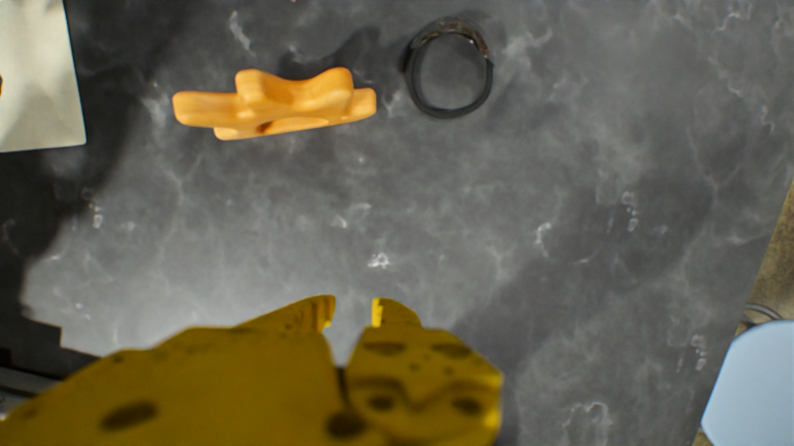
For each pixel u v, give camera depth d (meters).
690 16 0.224
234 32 0.221
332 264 0.241
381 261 0.241
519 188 0.236
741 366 0.593
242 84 0.151
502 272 0.243
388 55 0.224
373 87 0.227
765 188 0.239
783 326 0.587
